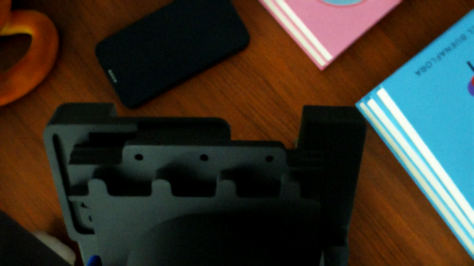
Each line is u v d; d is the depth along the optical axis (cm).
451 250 60.8
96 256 21.1
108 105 18.7
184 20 55.7
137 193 17.7
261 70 58.0
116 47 55.5
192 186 18.0
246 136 58.5
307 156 17.9
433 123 50.3
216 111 58.1
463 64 50.0
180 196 17.6
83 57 56.7
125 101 56.0
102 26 56.6
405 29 58.6
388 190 59.9
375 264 60.4
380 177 59.7
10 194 57.4
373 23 55.4
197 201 17.8
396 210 60.1
